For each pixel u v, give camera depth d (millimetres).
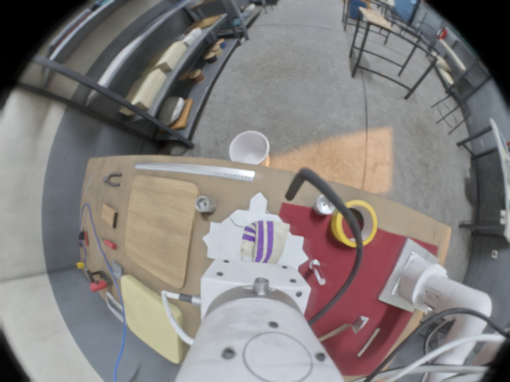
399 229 306
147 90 709
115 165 544
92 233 619
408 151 928
